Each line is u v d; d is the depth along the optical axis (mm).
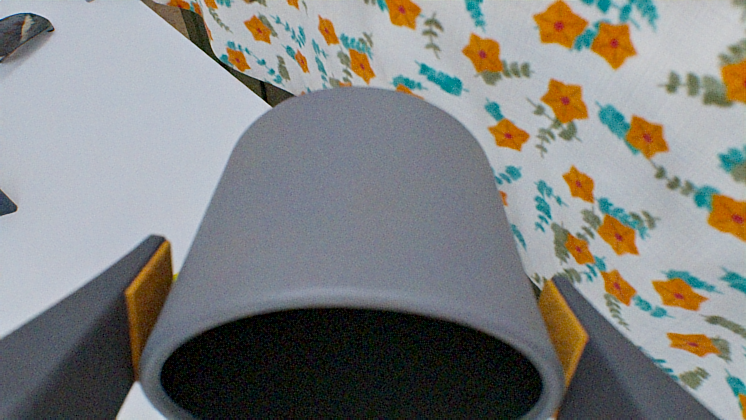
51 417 70
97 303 85
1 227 363
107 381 87
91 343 80
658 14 188
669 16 184
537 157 283
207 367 118
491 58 253
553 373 88
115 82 438
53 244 357
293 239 81
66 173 388
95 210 372
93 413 83
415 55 280
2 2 489
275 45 399
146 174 390
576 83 235
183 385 109
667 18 185
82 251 355
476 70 264
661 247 240
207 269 85
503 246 95
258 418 127
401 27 271
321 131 102
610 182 247
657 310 265
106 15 482
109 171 390
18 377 68
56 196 378
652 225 238
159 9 790
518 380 110
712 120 190
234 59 438
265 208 89
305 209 86
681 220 223
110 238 361
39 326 78
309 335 146
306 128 104
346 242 79
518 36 234
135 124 415
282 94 750
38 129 410
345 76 341
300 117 108
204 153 401
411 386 137
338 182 90
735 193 196
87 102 426
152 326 103
